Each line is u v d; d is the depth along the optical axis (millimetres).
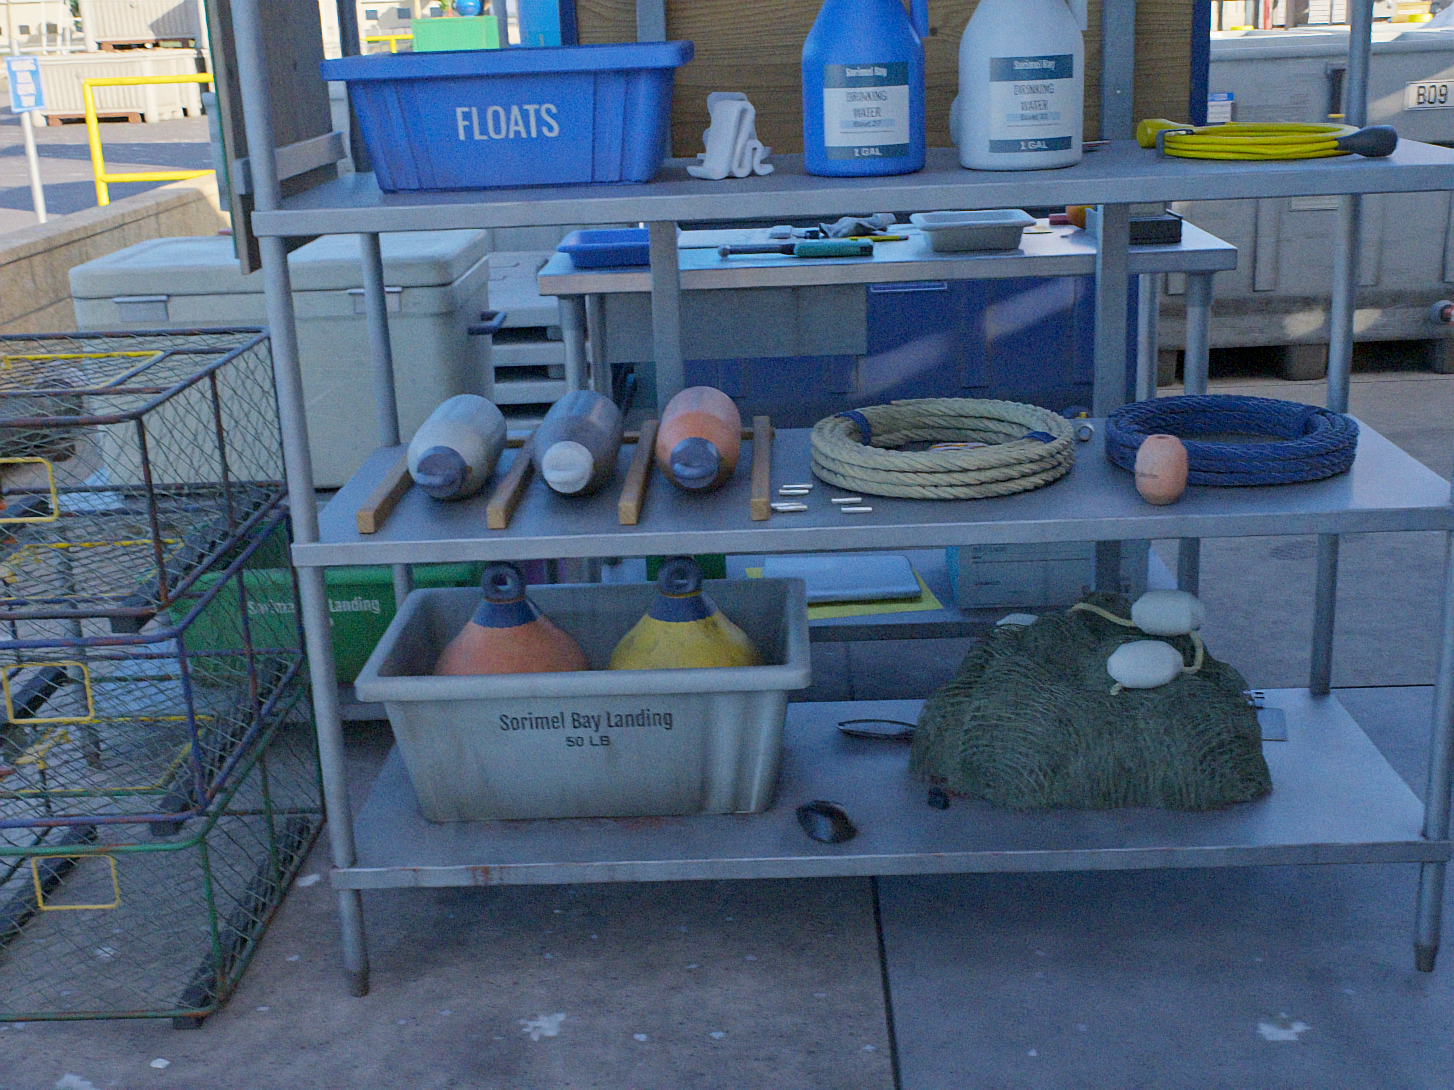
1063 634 2516
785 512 2288
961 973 2433
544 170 2234
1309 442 2323
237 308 2993
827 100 2194
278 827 2894
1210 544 4261
